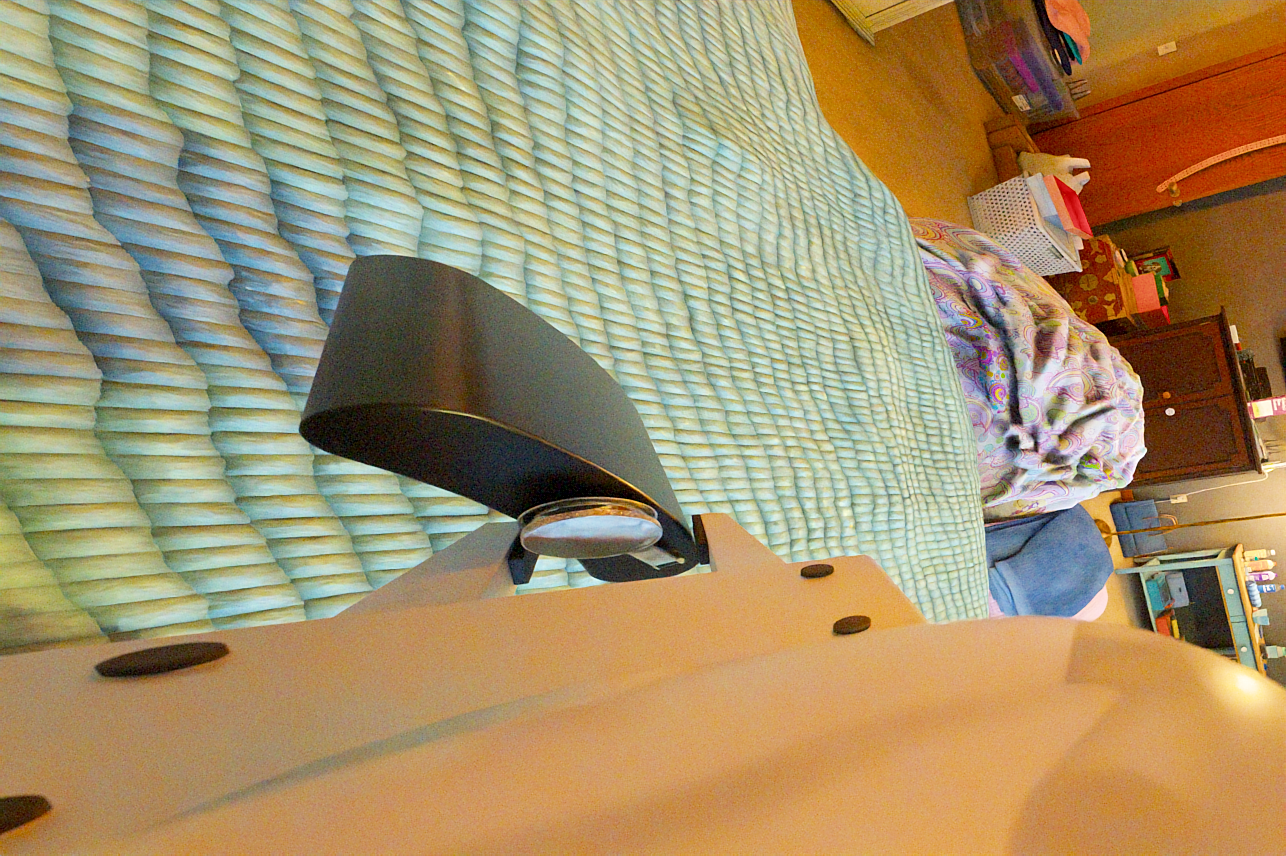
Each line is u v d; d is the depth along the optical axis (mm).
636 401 263
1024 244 1816
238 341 162
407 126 204
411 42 213
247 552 155
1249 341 2539
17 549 127
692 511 276
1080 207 1912
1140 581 2768
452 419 89
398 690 53
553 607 71
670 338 285
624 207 277
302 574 163
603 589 78
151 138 154
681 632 72
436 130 211
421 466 91
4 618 124
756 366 330
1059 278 2180
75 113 145
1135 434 800
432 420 87
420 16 217
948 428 511
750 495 308
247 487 158
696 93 331
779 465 330
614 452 123
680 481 274
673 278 292
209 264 159
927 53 1723
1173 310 2603
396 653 57
